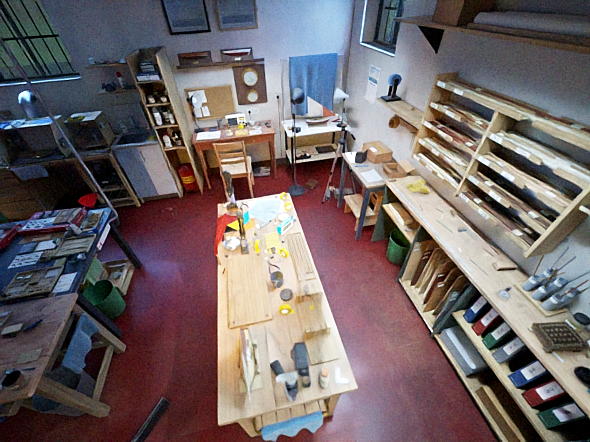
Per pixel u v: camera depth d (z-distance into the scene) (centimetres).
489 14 129.9
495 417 158.9
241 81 324.4
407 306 226.3
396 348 200.9
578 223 122.8
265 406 109.6
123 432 169.5
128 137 323.9
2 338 141.0
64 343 215.1
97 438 167.8
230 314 138.9
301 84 325.1
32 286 165.0
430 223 187.2
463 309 177.1
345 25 309.0
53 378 174.0
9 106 294.9
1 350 136.1
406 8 215.3
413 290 230.0
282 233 183.8
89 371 198.1
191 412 176.0
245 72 313.4
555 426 130.0
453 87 163.5
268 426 112.8
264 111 356.9
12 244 198.4
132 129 333.1
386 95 244.8
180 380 190.8
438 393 177.9
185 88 318.9
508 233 143.7
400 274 236.4
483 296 154.6
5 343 138.9
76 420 175.5
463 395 176.5
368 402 175.8
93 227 203.0
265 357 124.2
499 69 149.1
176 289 249.6
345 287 243.1
